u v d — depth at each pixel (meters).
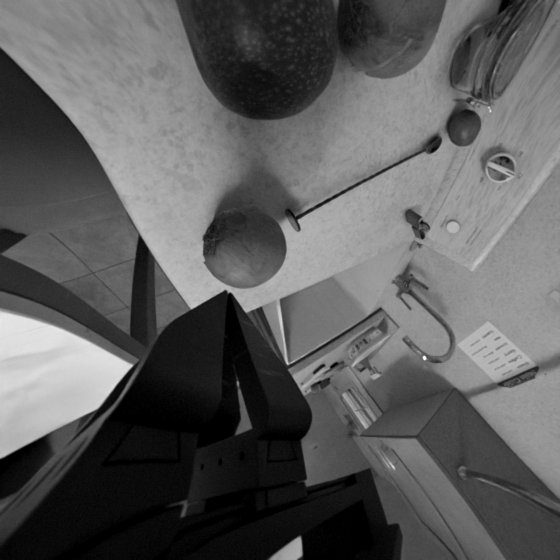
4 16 0.060
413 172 0.297
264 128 0.141
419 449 0.606
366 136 0.200
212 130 0.121
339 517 0.054
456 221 0.399
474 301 0.589
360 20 0.083
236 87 0.063
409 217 0.373
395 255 0.680
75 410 0.191
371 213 0.307
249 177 0.162
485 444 0.578
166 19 0.073
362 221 0.307
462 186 0.357
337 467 2.366
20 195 0.348
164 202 0.133
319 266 0.322
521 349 0.482
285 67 0.060
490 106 0.187
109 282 0.847
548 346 0.411
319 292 1.008
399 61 0.099
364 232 0.333
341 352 0.987
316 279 0.344
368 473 0.068
